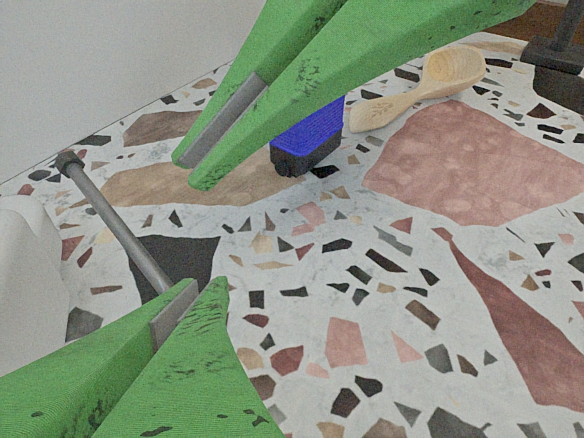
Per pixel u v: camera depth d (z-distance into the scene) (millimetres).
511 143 299
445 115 330
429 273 211
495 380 169
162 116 333
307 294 203
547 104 343
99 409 62
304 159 256
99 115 312
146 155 292
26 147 274
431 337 184
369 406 162
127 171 279
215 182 134
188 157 134
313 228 236
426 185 264
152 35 322
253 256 221
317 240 229
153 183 269
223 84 128
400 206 249
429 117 327
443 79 358
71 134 299
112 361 68
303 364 176
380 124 301
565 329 186
